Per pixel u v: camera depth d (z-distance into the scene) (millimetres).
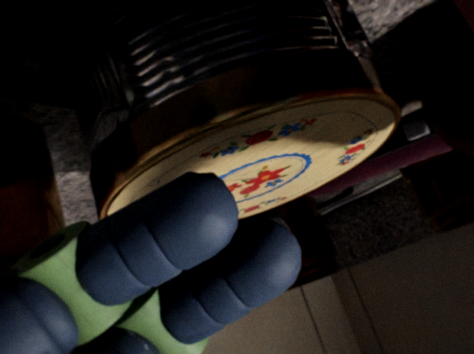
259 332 550
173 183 63
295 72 104
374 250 588
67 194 248
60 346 60
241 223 478
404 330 581
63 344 60
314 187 191
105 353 68
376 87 115
